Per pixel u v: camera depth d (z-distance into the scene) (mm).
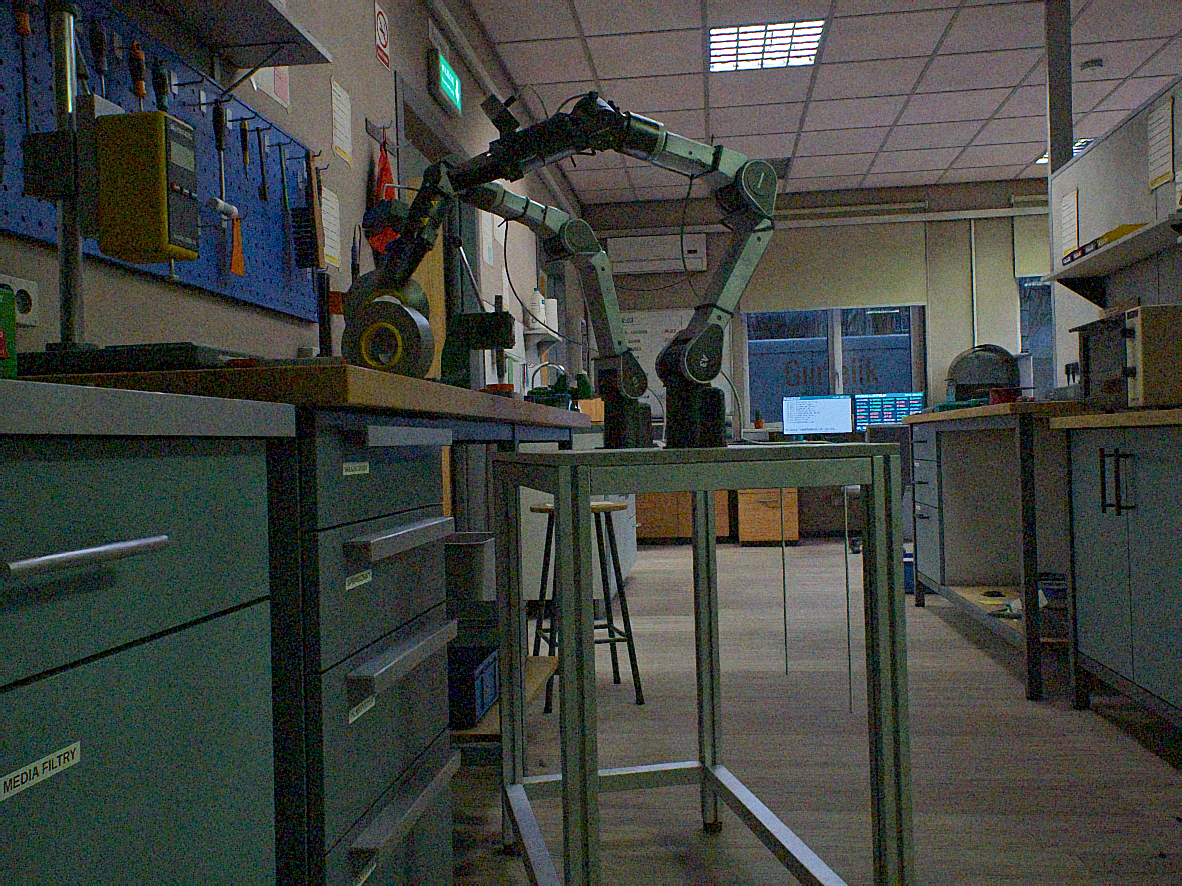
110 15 1734
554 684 3458
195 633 872
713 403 1453
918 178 8003
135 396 744
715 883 1874
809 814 2202
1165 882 1839
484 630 2653
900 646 1338
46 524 685
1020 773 2434
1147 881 1845
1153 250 3587
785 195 8345
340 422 1148
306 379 1044
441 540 1549
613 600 5271
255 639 982
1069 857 1953
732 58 5472
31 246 1629
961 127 6714
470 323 2583
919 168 7706
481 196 1739
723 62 5441
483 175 1425
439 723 1510
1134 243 3439
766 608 4886
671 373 1470
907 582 5205
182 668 850
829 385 8420
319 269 2805
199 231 2122
